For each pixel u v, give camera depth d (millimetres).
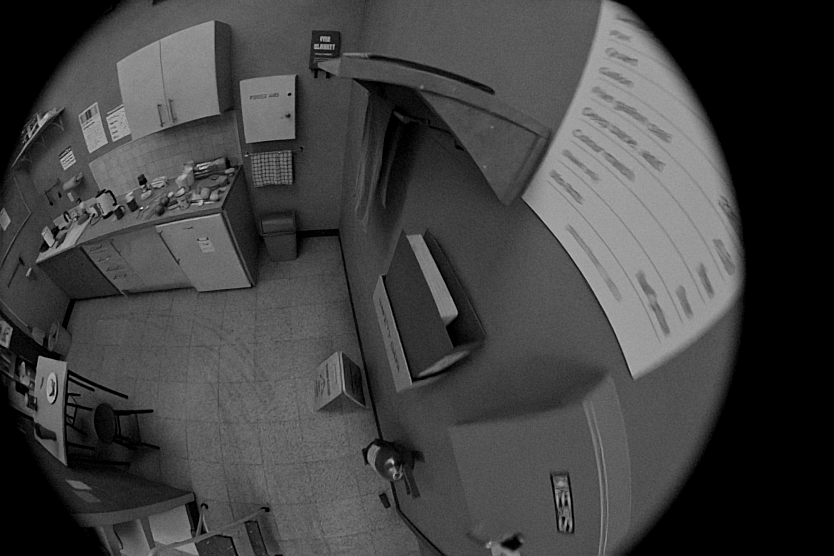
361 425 1329
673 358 57
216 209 1119
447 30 267
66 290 977
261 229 1688
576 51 81
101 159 778
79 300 1220
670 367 59
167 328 1445
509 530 142
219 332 1545
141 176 1039
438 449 533
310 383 1456
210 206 1110
